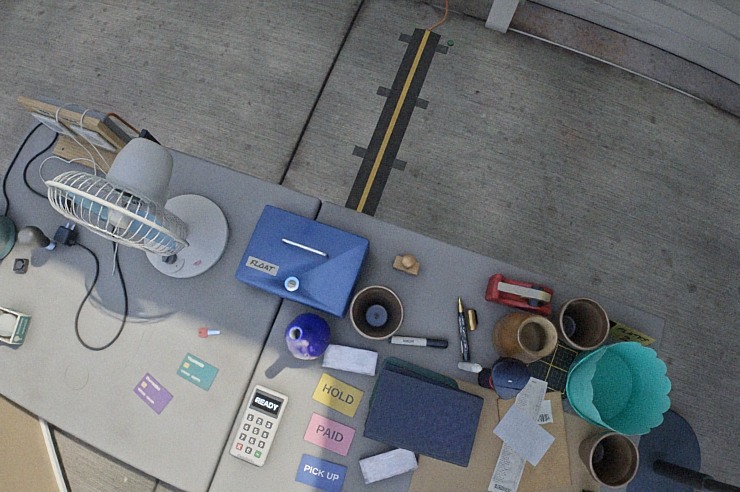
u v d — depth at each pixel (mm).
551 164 1828
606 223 1762
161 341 938
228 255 984
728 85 1936
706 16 1674
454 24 2009
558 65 1951
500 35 1993
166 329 944
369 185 1800
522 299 928
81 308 957
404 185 1811
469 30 2000
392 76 1939
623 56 1968
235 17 2034
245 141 1867
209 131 1882
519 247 1741
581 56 1965
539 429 880
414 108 1898
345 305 860
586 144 1851
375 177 1810
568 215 1772
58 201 983
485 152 1844
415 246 984
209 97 1924
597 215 1771
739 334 1640
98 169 1023
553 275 1712
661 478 1443
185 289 966
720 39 1745
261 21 2025
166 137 1878
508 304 925
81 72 1977
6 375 918
